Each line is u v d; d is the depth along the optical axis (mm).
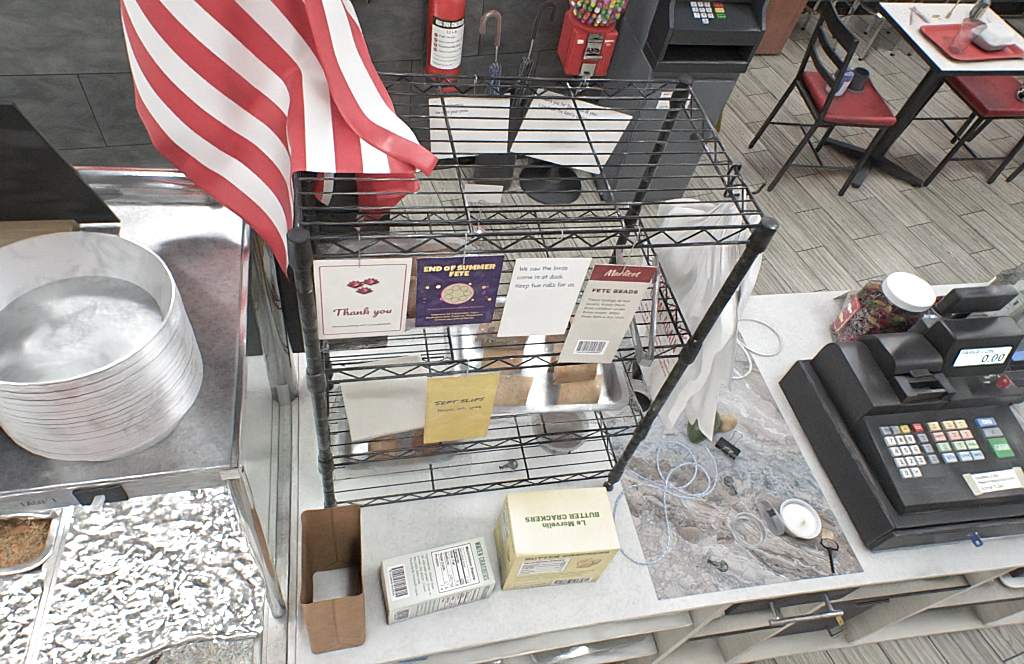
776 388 1709
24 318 692
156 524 1271
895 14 3522
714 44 2854
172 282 691
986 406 1556
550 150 1103
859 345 1549
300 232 728
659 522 1433
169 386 705
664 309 1193
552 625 1274
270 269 1151
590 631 1552
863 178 3890
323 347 1256
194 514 1294
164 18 786
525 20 3010
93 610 1179
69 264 723
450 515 1370
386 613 1242
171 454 770
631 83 1035
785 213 3661
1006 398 1540
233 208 961
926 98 3697
